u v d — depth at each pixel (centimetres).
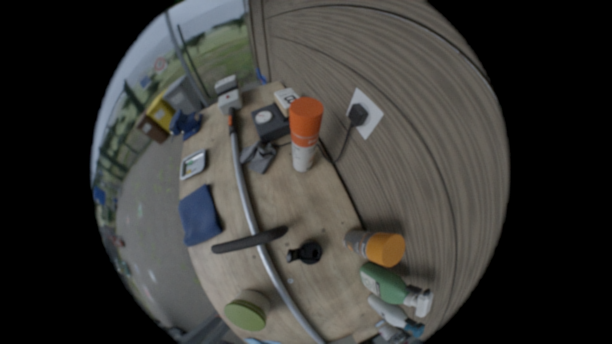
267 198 36.9
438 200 10.0
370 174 26.5
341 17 9.6
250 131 46.9
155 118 100.0
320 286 26.2
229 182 38.5
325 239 32.4
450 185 7.7
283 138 45.5
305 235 32.9
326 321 19.2
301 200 36.9
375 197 26.9
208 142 45.2
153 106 78.1
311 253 28.1
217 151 43.3
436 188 10.3
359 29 9.5
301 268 28.8
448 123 6.2
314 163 41.7
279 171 40.4
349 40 13.1
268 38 51.2
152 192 110.7
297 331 16.8
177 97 108.5
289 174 40.0
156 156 140.4
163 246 79.8
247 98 56.5
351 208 36.0
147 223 85.7
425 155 11.4
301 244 29.9
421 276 10.7
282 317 20.2
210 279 23.9
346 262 29.3
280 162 41.6
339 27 12.2
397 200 19.6
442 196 9.2
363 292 23.9
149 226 84.9
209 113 53.3
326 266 29.0
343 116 28.4
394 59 8.9
